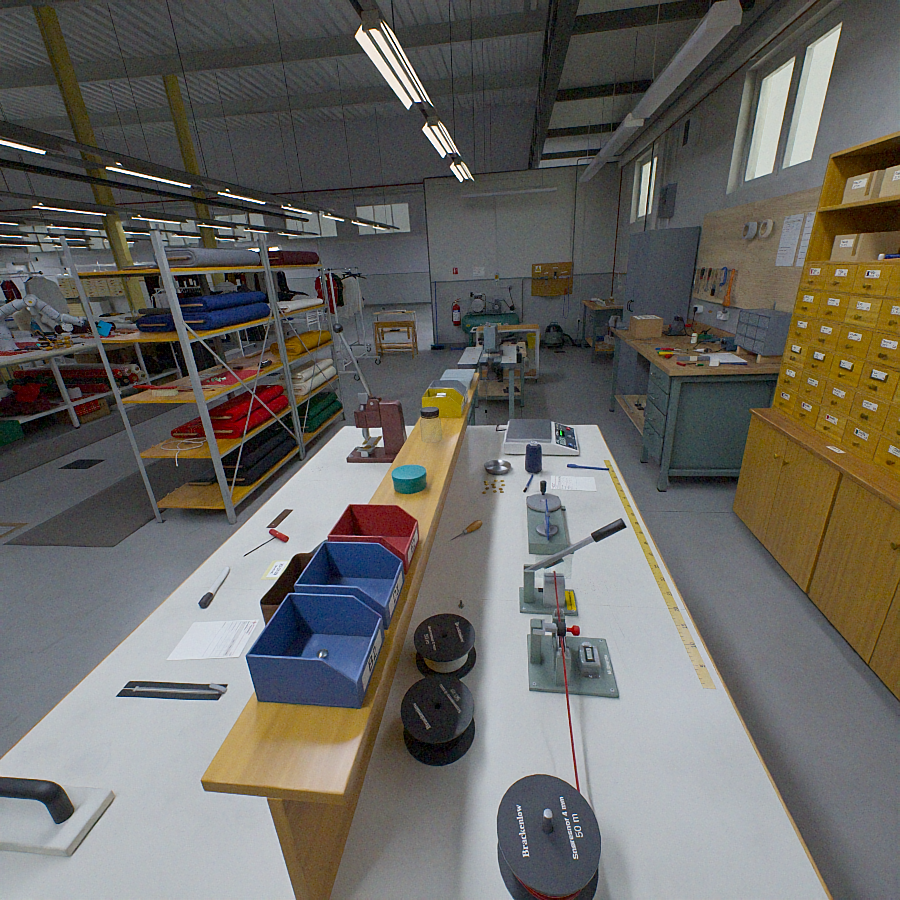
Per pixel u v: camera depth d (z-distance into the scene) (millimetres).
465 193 7558
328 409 4862
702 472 3241
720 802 656
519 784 594
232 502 3223
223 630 1011
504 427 2131
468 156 17215
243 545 1322
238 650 955
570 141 7744
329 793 446
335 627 621
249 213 19038
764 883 574
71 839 643
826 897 561
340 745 488
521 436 1829
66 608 2494
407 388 6482
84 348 5455
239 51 11349
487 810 658
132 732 802
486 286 8832
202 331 3002
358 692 518
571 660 879
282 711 529
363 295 19612
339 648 604
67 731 812
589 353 8092
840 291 2100
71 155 19023
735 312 3772
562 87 5246
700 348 3555
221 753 488
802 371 2367
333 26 10567
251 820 664
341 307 8416
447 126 16948
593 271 8499
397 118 17056
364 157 17665
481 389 5679
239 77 13070
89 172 9693
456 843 624
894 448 1803
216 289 13390
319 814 545
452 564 1187
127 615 2413
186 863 623
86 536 3166
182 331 2724
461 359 3757
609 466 1683
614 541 1246
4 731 1841
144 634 1016
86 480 4061
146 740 787
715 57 4227
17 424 4820
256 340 11395
